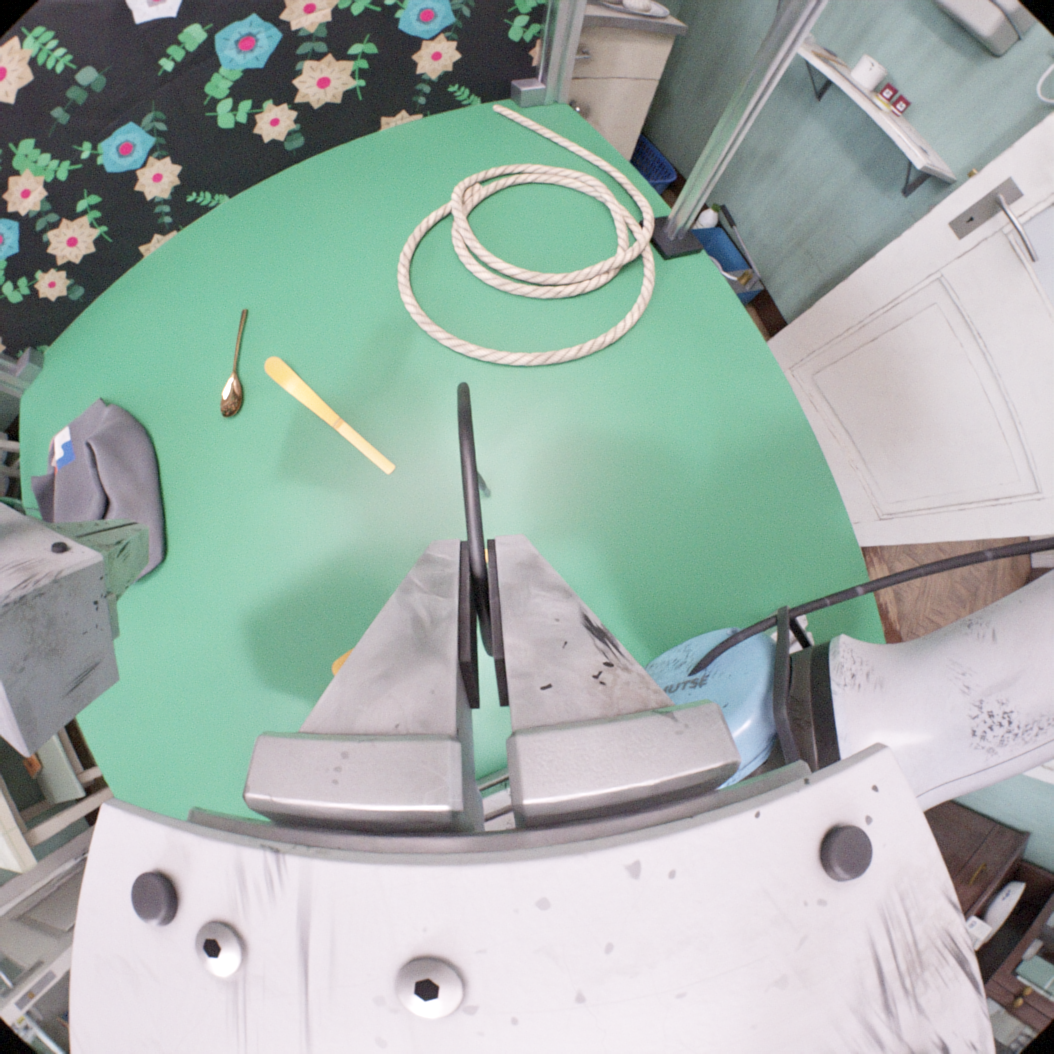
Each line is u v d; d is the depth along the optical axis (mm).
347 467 344
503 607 72
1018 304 319
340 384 349
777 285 1111
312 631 330
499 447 356
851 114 480
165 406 330
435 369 357
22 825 315
